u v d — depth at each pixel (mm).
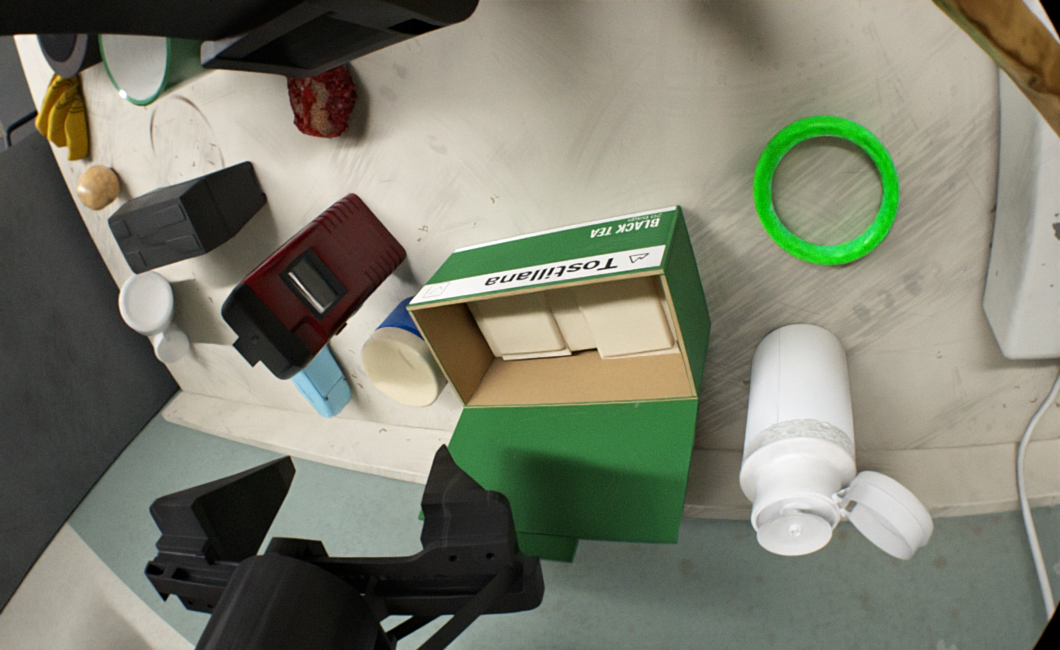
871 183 213
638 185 267
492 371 344
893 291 238
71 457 543
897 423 281
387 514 418
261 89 315
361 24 128
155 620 363
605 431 267
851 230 231
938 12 149
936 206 201
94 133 419
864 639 216
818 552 276
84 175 408
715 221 261
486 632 308
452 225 327
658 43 219
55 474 516
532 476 268
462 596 165
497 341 328
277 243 400
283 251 288
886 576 240
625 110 245
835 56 187
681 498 221
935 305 229
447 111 281
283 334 271
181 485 523
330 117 286
